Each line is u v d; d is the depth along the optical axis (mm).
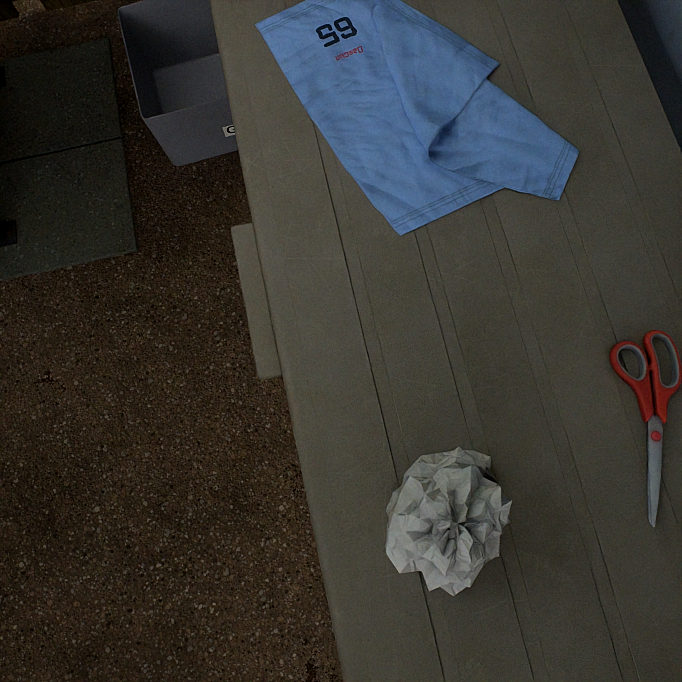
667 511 576
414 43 696
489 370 612
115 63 1378
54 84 1357
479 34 714
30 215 1276
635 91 690
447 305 632
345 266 643
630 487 581
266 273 647
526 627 554
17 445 1164
